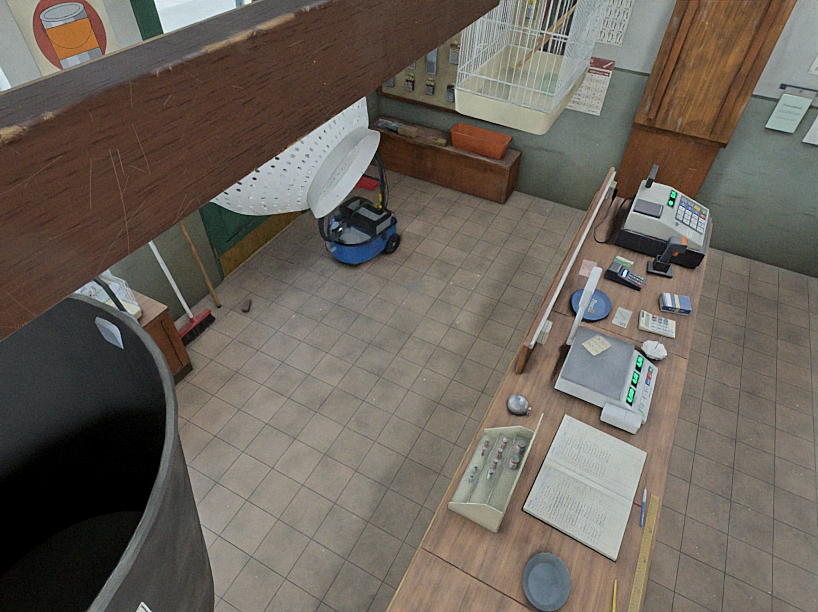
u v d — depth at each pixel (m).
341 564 2.372
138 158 0.221
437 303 3.611
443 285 3.746
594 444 1.806
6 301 0.193
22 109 0.184
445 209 4.438
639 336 2.192
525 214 4.416
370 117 4.744
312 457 2.749
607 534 1.580
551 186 4.480
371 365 3.203
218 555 2.386
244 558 2.380
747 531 2.532
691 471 2.751
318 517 2.523
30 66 2.147
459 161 4.446
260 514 2.526
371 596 2.281
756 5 3.028
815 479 2.738
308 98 0.309
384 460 2.748
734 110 3.334
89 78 0.205
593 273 1.865
